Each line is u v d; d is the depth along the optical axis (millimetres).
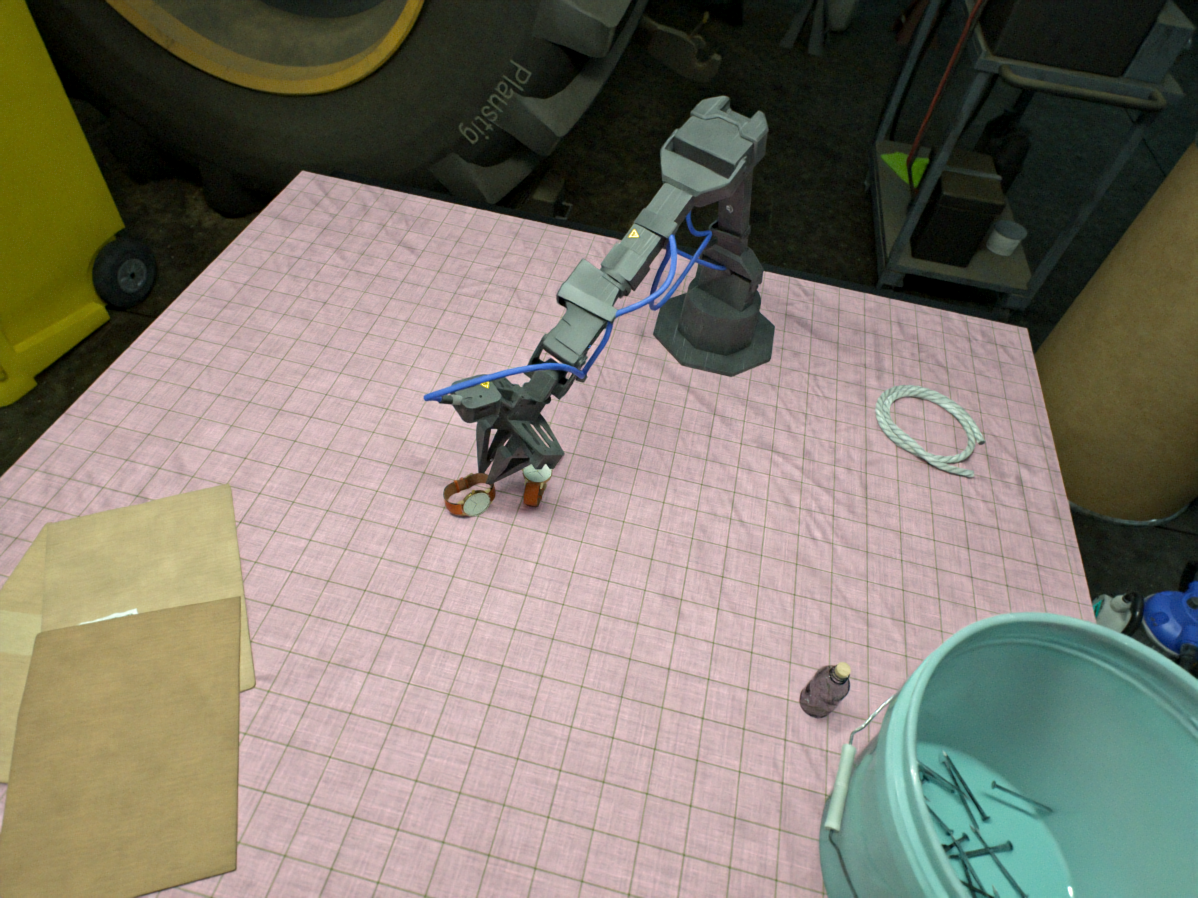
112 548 895
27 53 1701
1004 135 2591
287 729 789
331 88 2070
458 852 730
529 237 1400
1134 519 2005
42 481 955
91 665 800
